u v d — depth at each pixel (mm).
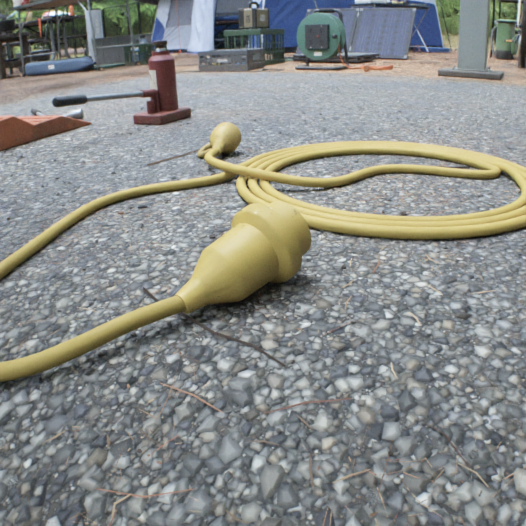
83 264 527
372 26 4305
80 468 273
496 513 235
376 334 392
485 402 313
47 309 441
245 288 422
